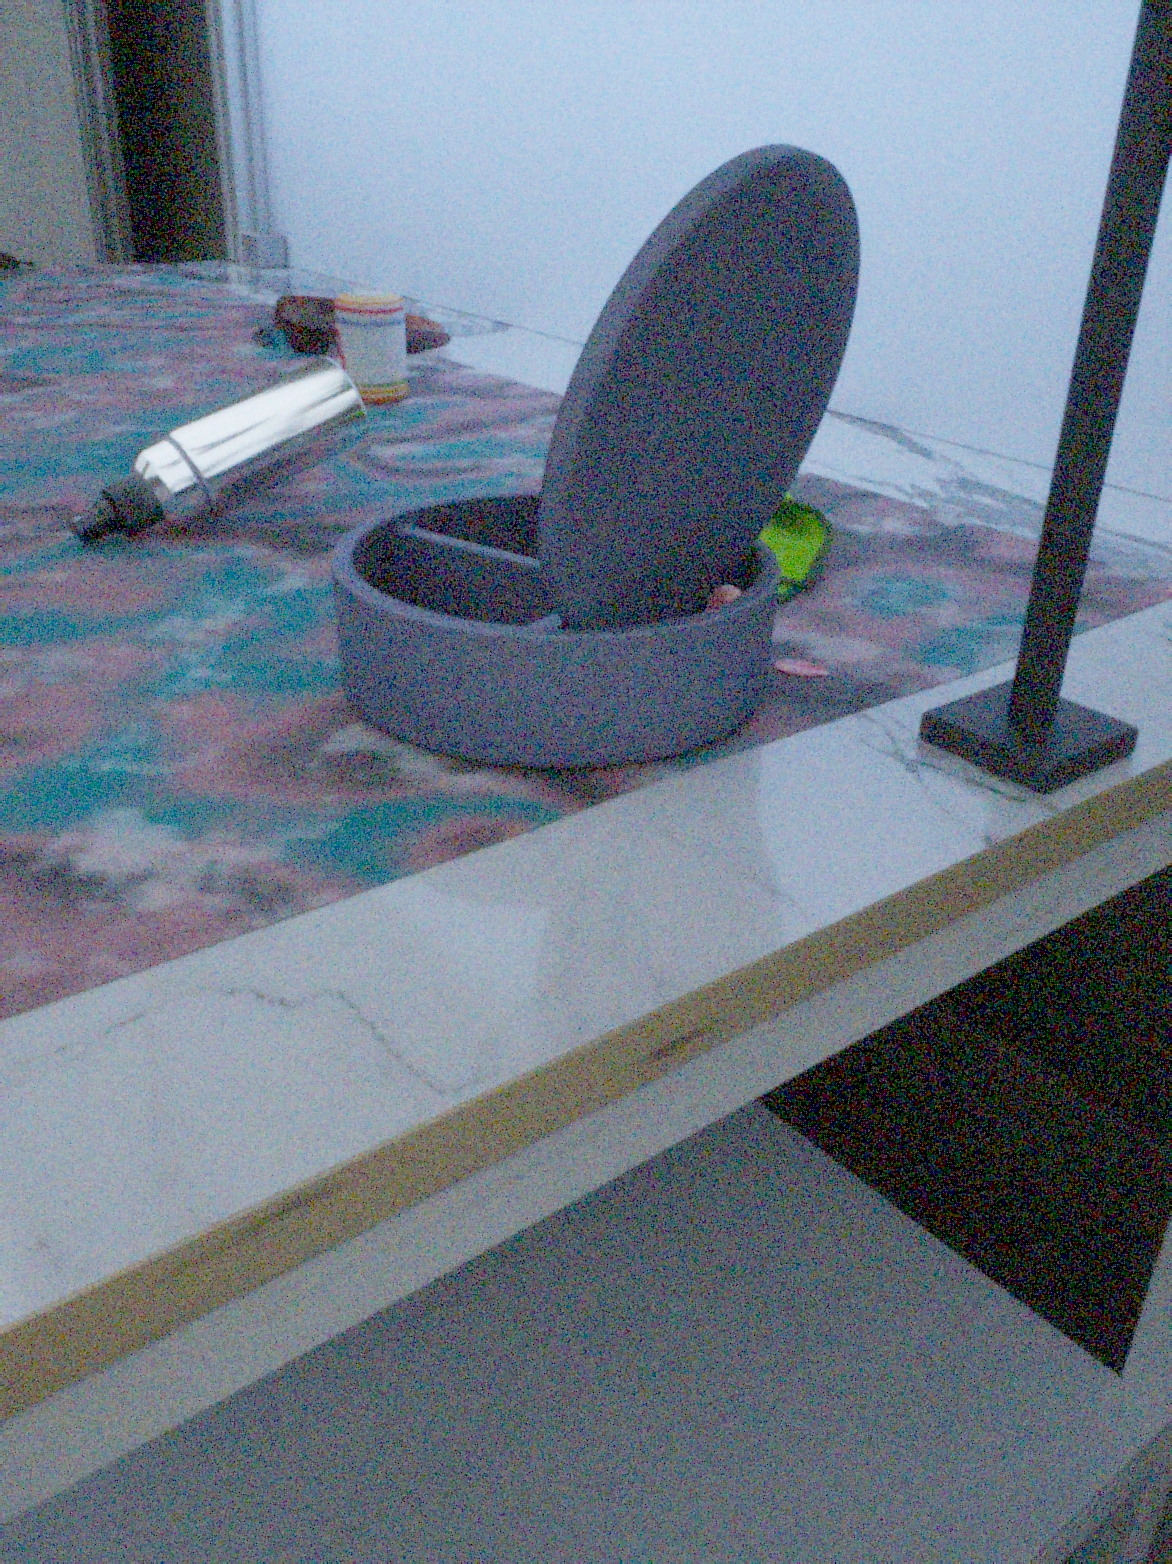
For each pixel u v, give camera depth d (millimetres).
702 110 1067
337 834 464
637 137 1130
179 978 392
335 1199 334
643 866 454
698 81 1062
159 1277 307
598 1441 954
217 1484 916
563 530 441
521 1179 394
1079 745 517
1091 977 1202
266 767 506
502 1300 1058
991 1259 1375
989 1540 898
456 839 464
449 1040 371
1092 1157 1237
